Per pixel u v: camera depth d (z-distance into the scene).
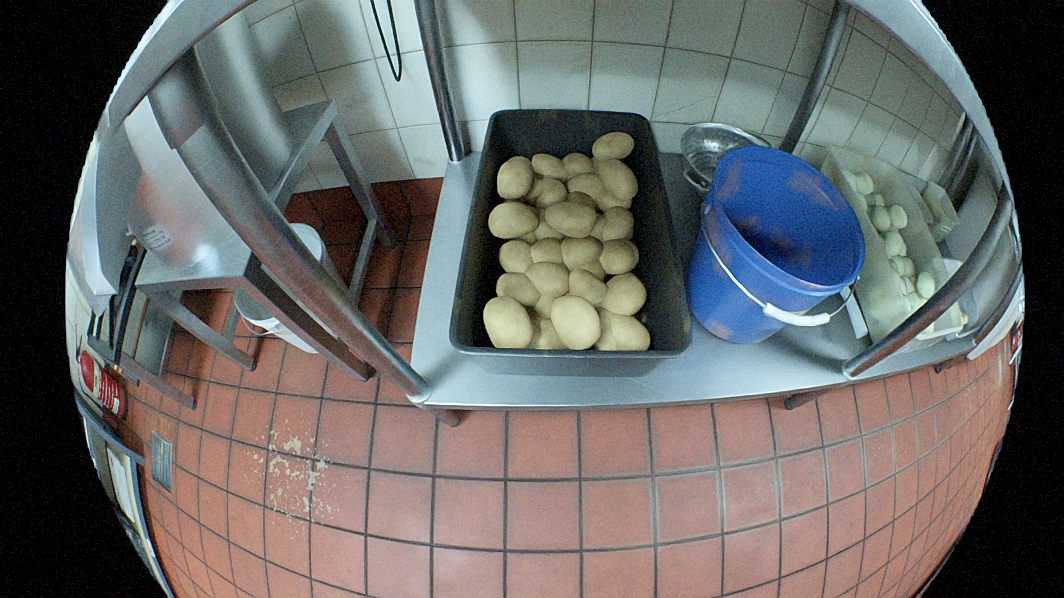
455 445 0.817
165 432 0.760
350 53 0.643
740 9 0.548
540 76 0.741
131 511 0.412
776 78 0.681
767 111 0.770
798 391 0.614
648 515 0.733
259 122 0.458
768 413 0.829
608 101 0.796
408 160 0.943
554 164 0.766
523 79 0.747
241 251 0.463
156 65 0.059
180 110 0.116
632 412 0.848
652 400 0.603
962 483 0.536
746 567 0.649
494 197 0.740
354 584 0.640
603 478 0.780
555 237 0.692
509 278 0.633
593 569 0.679
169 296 0.557
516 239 0.704
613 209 0.707
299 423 0.828
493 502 0.755
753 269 0.454
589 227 0.634
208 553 0.587
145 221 0.332
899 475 0.685
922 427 0.740
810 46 0.577
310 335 0.636
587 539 0.713
